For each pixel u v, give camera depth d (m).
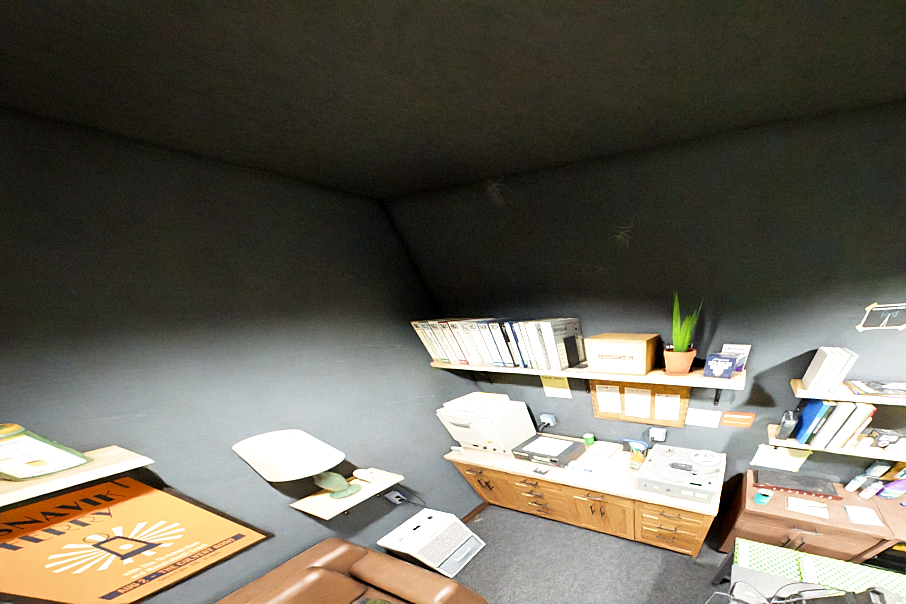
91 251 0.755
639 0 0.440
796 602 0.905
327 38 0.490
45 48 0.495
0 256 0.667
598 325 1.391
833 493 1.501
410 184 1.114
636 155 0.904
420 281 1.514
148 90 0.597
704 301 1.159
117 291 0.800
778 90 0.645
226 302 0.972
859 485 1.514
